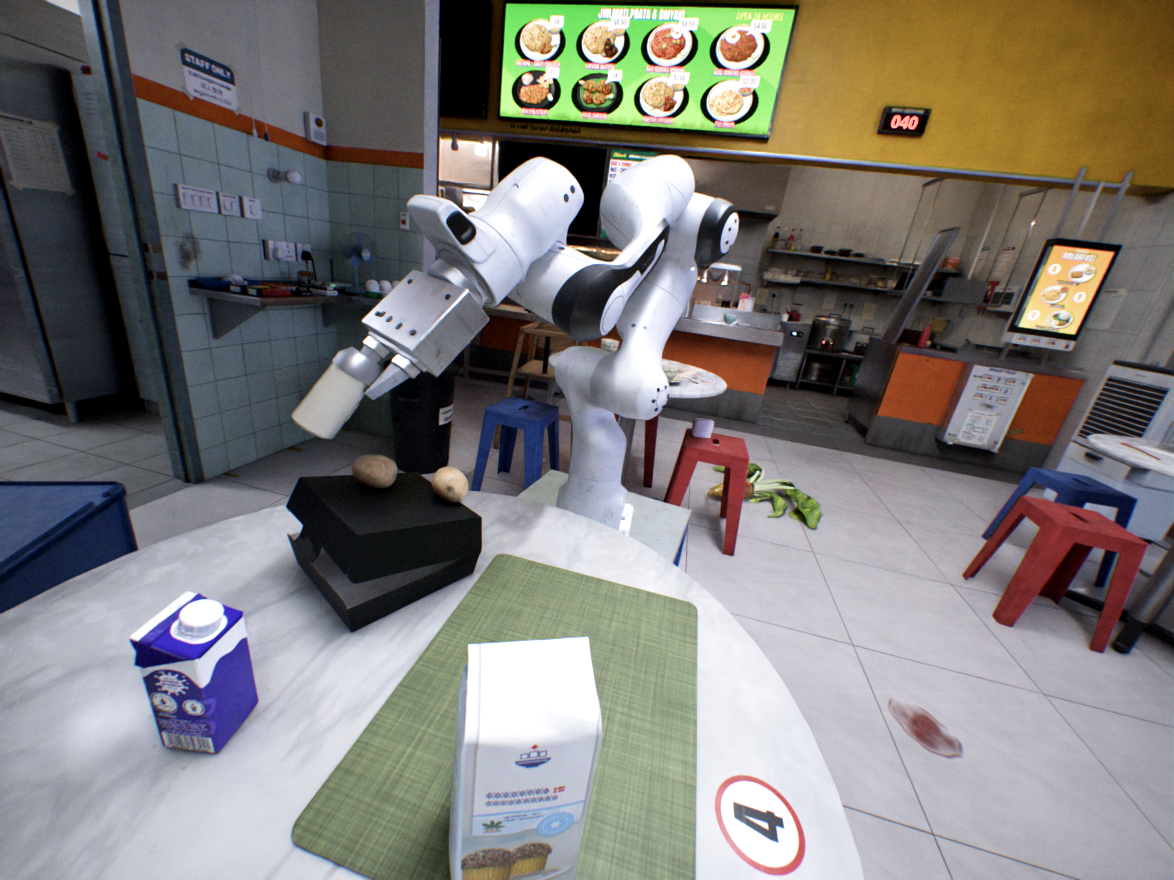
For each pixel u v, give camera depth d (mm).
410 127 2185
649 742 388
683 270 852
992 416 3518
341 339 2648
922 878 943
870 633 1648
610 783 353
